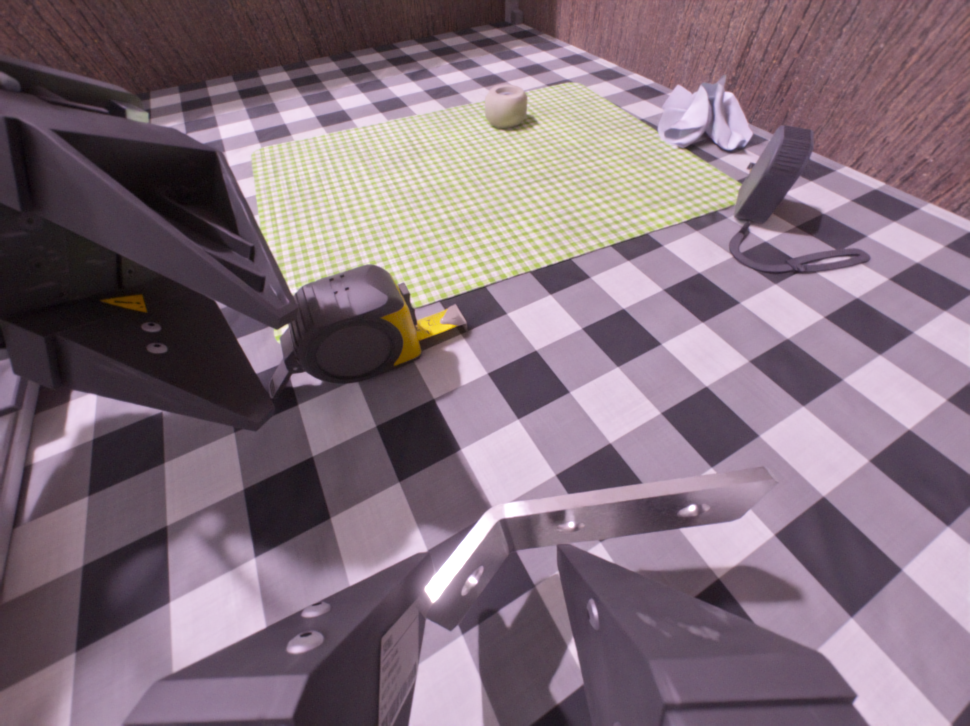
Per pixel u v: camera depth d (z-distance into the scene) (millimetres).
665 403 222
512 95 409
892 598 163
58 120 97
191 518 191
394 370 241
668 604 69
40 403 235
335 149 416
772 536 179
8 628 166
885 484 191
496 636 159
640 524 137
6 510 191
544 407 223
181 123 472
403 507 192
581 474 199
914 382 225
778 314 259
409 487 197
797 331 250
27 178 101
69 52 478
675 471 198
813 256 289
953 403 216
